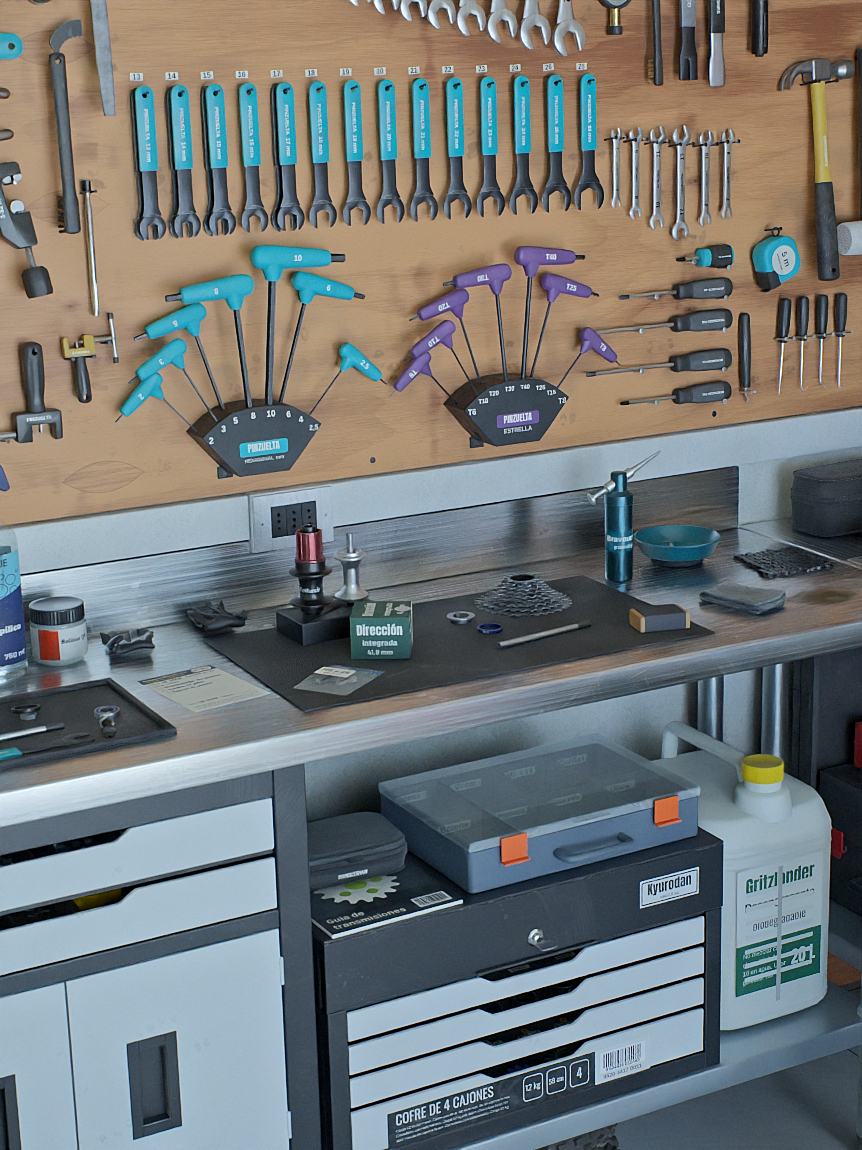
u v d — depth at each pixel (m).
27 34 2.476
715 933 2.738
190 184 2.592
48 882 2.245
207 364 2.655
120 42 2.533
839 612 2.714
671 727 3.007
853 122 3.106
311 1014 2.450
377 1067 2.597
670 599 2.794
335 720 2.345
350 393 2.797
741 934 2.825
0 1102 2.295
